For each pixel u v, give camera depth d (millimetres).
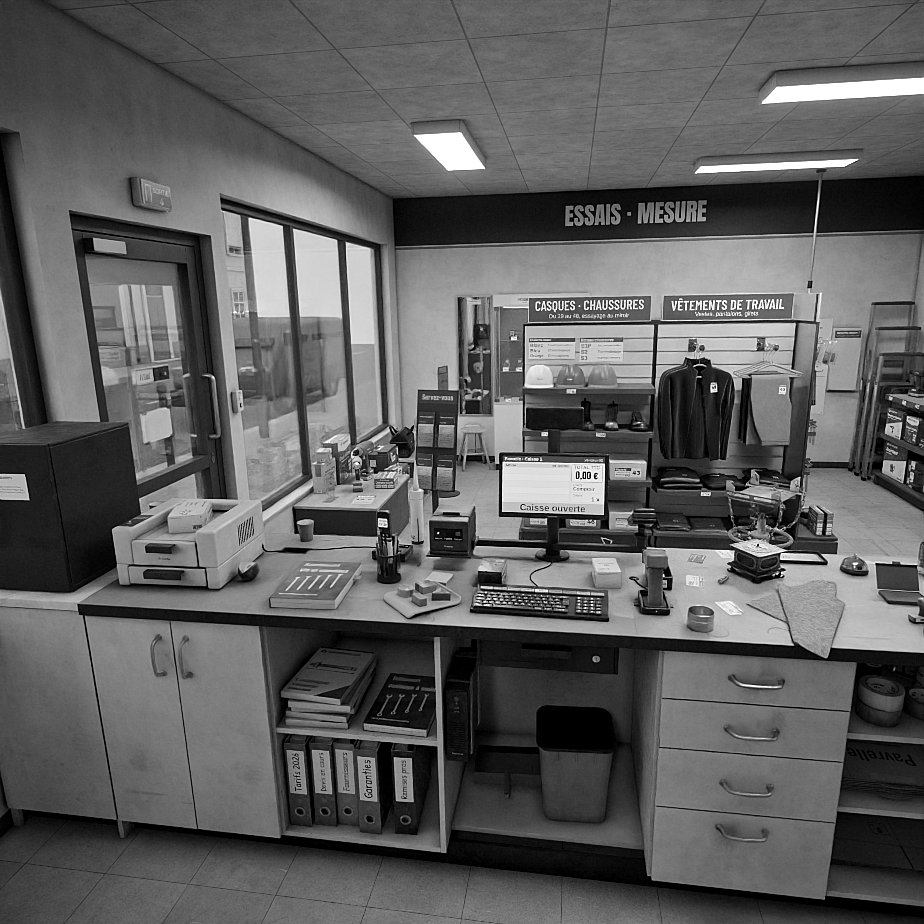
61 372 2595
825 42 3011
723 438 4745
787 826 1910
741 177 6352
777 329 4834
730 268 6898
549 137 4667
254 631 2034
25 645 2183
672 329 4945
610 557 2386
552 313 5059
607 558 2222
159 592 2160
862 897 1947
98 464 2277
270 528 4438
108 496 2330
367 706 2237
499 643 1922
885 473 6413
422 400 4064
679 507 5248
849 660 1747
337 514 4741
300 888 2126
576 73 3362
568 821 2239
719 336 4906
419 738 2068
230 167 3836
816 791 1870
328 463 5084
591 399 5158
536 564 2335
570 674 2601
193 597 2119
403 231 7320
